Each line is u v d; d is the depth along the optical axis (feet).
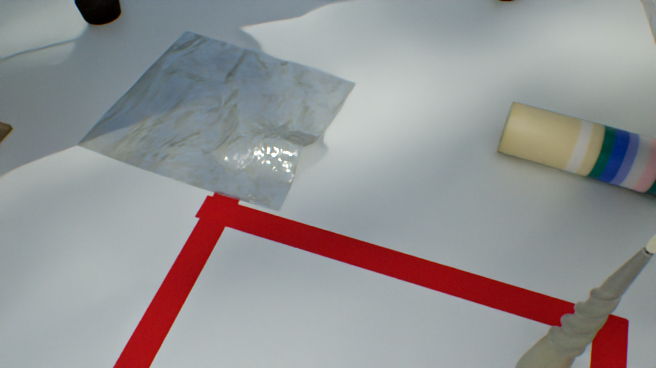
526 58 2.668
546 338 1.555
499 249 2.009
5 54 2.671
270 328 1.820
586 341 1.408
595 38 2.765
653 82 2.566
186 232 2.049
